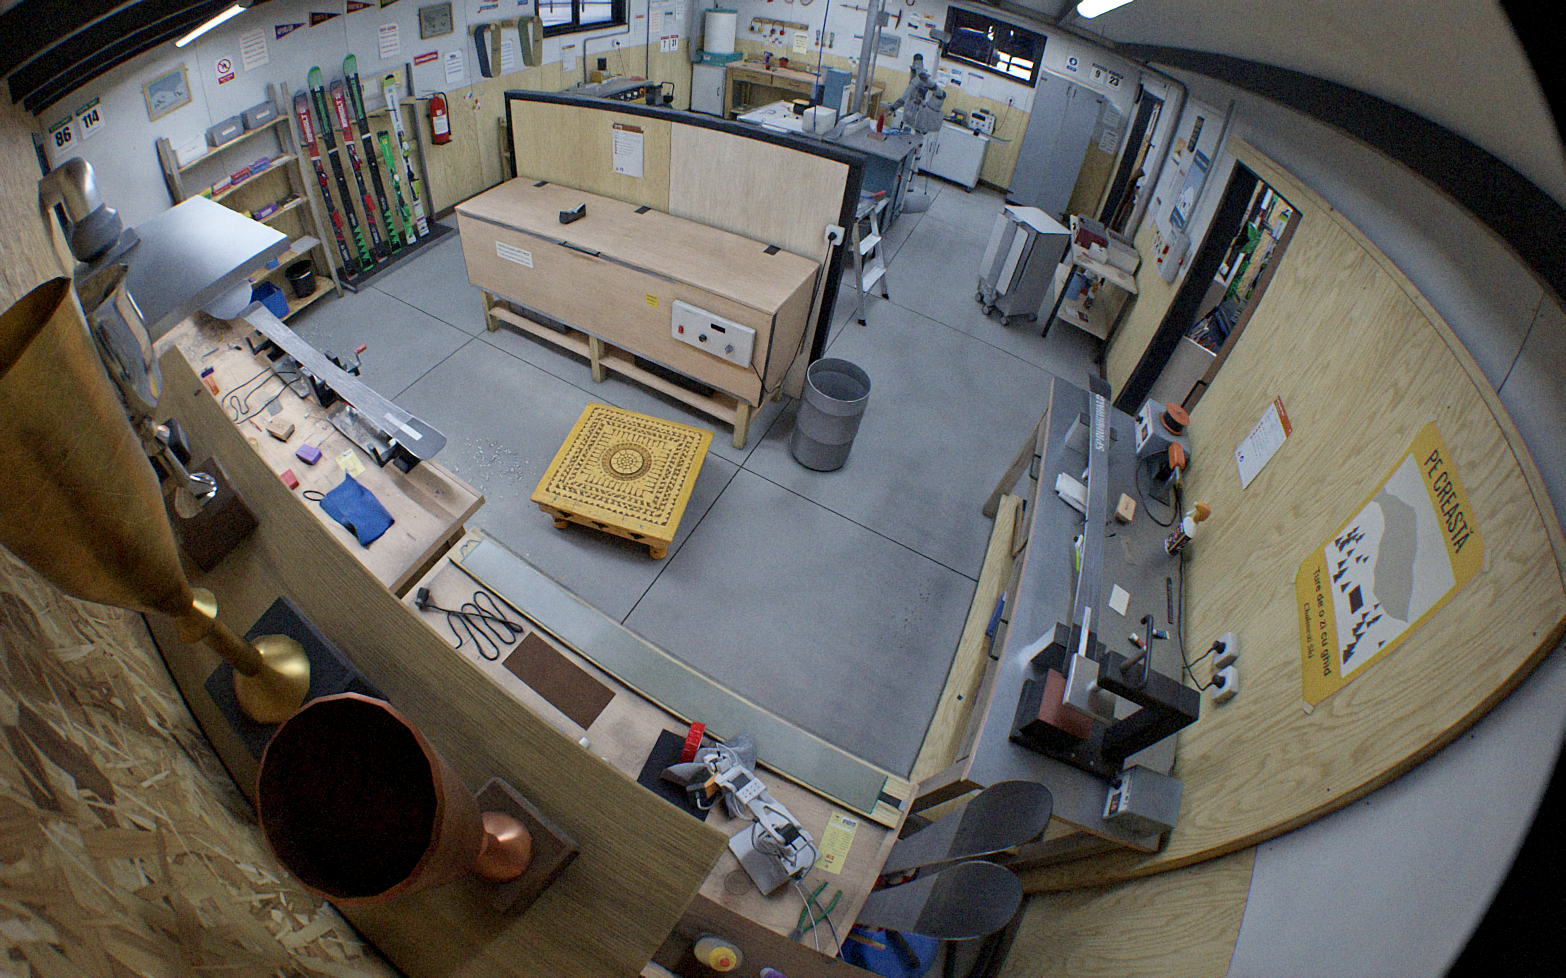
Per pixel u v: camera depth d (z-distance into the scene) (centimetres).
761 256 270.4
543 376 340.3
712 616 240.6
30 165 67.6
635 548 262.1
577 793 28.5
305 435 177.9
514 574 146.7
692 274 254.4
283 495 40.8
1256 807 67.4
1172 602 146.9
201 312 233.9
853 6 592.9
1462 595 28.3
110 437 12.3
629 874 25.4
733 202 276.0
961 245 514.6
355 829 13.9
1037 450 218.3
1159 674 95.4
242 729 22.6
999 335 406.8
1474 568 26.2
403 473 169.8
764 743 120.1
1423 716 29.0
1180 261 259.1
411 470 170.7
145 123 204.2
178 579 17.2
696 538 267.9
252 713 22.8
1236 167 192.6
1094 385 200.2
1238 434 149.1
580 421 277.1
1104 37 444.1
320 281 391.3
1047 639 130.7
